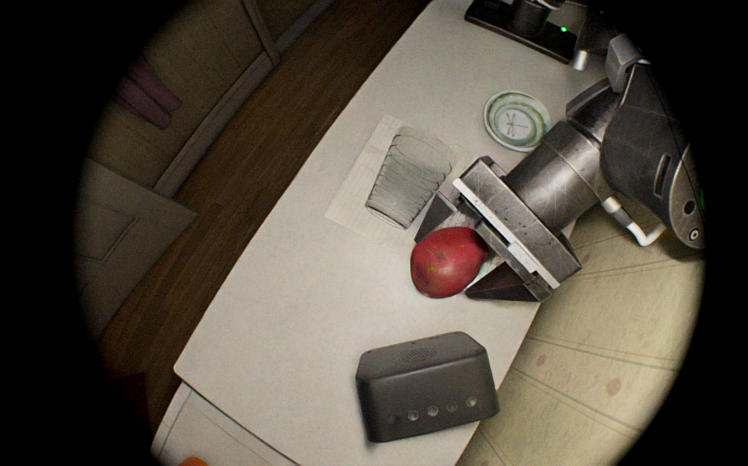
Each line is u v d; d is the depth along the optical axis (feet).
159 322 3.582
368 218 1.132
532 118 1.190
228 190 3.966
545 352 0.942
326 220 1.133
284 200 1.151
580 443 0.575
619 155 0.390
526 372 0.982
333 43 4.504
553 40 1.289
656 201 0.324
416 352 0.878
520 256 0.584
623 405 0.526
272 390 1.001
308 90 4.302
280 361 1.023
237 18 3.292
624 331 0.650
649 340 0.556
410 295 1.070
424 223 0.781
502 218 0.589
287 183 3.978
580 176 0.506
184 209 3.563
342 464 0.946
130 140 2.920
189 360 1.021
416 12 4.652
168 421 1.032
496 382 1.002
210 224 3.866
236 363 1.021
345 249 1.108
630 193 0.395
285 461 1.004
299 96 4.280
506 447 0.827
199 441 1.014
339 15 4.650
